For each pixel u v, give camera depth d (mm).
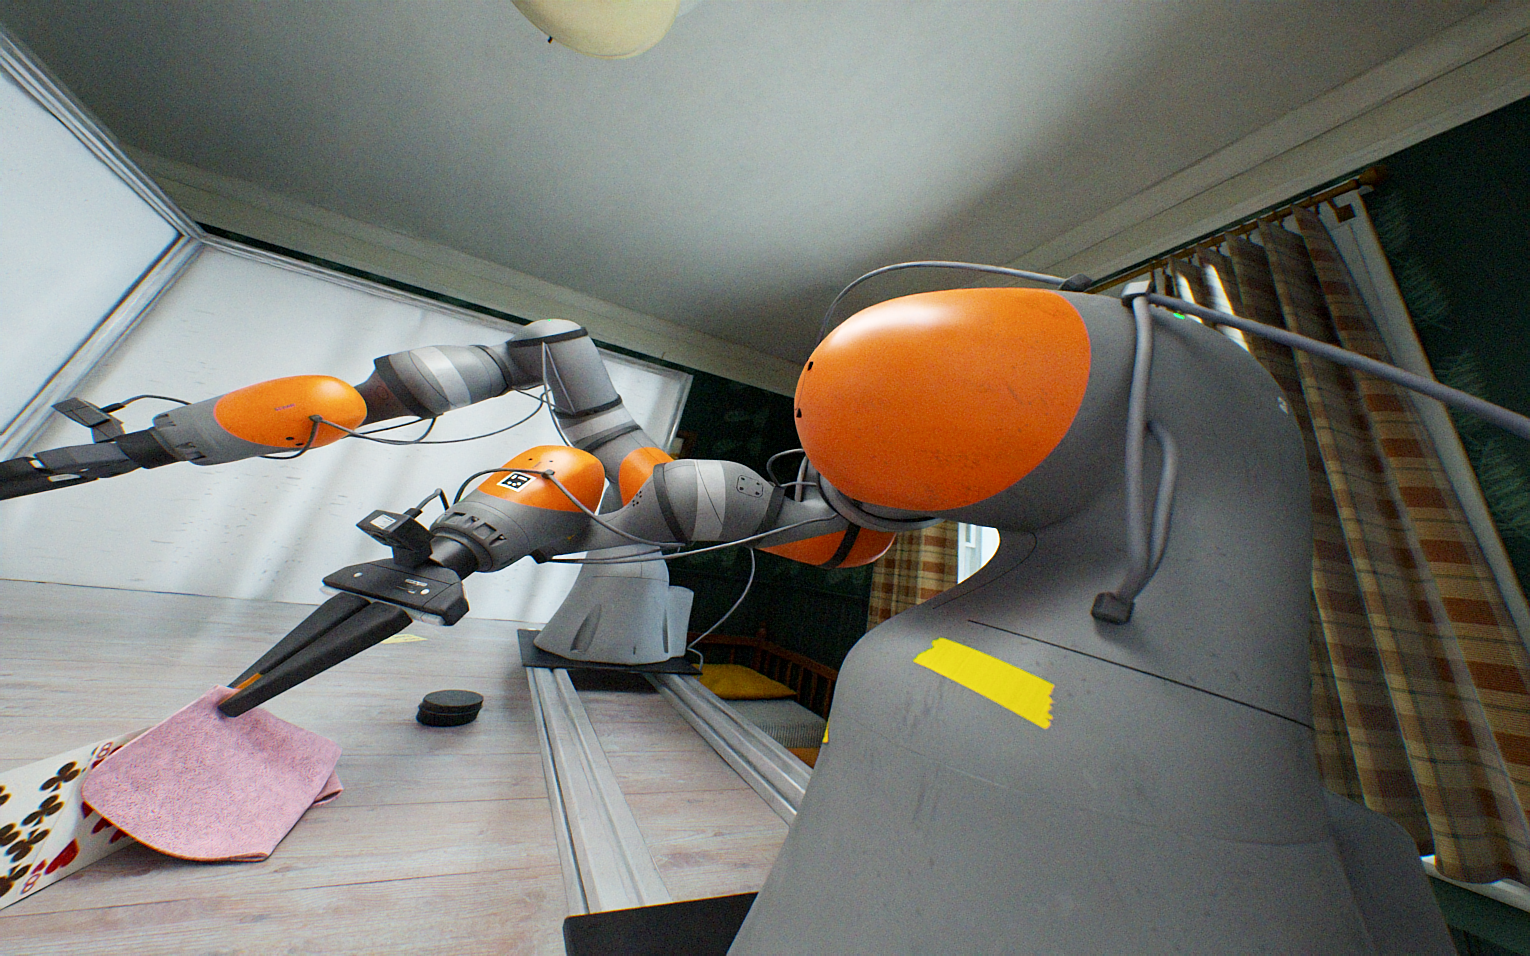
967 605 219
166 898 261
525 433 1376
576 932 230
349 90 1542
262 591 1062
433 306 1330
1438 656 766
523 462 556
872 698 195
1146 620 174
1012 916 134
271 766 345
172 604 901
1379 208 1046
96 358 1021
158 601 909
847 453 244
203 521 1050
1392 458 809
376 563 453
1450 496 765
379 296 1316
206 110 1707
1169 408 193
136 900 257
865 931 151
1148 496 201
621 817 344
